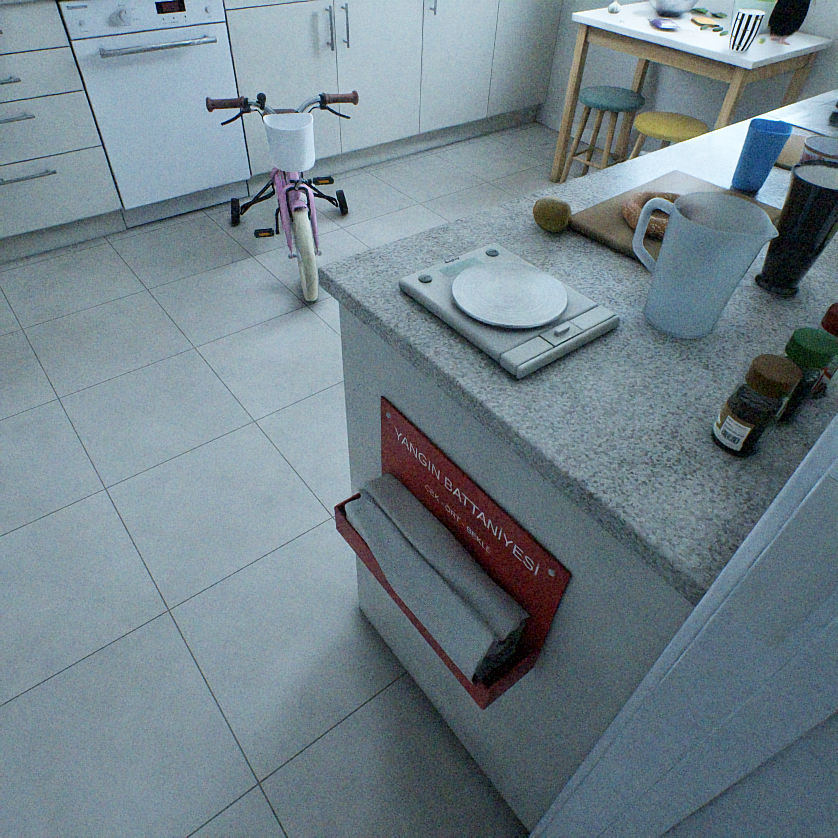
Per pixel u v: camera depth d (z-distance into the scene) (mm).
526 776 1013
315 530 1584
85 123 2306
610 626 633
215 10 2351
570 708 783
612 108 2709
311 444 1801
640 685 523
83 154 2361
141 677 1301
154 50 2256
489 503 720
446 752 1215
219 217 2797
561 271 823
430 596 783
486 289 739
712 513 537
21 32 2041
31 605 1410
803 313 769
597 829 678
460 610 748
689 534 520
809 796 392
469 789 1170
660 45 2484
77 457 1736
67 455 1740
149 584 1458
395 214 2876
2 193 2271
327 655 1348
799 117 1301
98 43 2186
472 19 3084
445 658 804
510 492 681
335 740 1224
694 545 512
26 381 1957
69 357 2050
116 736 1216
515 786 1077
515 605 756
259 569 1497
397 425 834
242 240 2653
